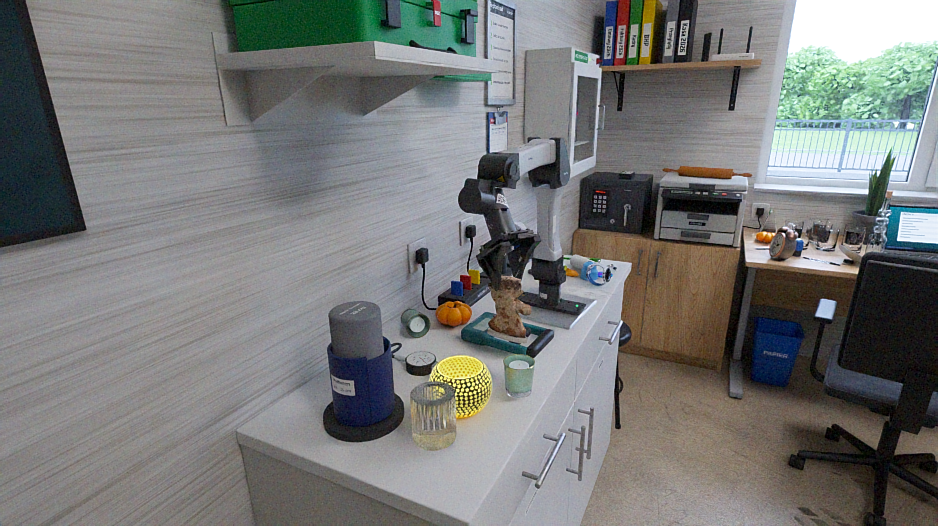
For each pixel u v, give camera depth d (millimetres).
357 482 783
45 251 612
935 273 1450
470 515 707
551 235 1294
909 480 1828
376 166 1173
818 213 2675
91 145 641
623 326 2267
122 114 669
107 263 677
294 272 984
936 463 1973
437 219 1462
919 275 1475
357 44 651
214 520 891
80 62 619
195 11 739
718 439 2205
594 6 2661
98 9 629
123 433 726
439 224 1476
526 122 1965
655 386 2622
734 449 2141
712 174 2597
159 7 693
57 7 591
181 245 768
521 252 1066
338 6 670
